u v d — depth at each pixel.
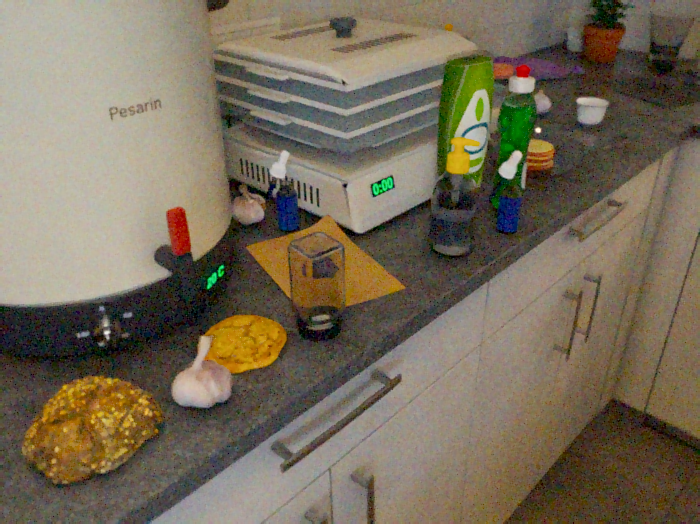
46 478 0.548
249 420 0.607
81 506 0.523
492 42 1.777
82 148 0.559
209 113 0.671
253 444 0.609
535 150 1.103
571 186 1.073
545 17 1.946
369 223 0.923
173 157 0.625
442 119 0.887
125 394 0.594
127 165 0.589
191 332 0.729
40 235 0.584
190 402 0.603
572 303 1.246
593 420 1.849
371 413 0.807
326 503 0.803
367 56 0.871
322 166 0.929
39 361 0.686
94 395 0.584
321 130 0.875
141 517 0.531
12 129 0.532
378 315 0.754
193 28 0.616
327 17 1.297
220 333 0.707
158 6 0.562
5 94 0.517
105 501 0.527
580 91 1.573
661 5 1.853
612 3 1.795
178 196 0.645
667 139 1.269
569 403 1.488
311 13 1.262
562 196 1.039
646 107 1.455
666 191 1.452
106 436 0.555
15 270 0.600
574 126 1.343
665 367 1.636
